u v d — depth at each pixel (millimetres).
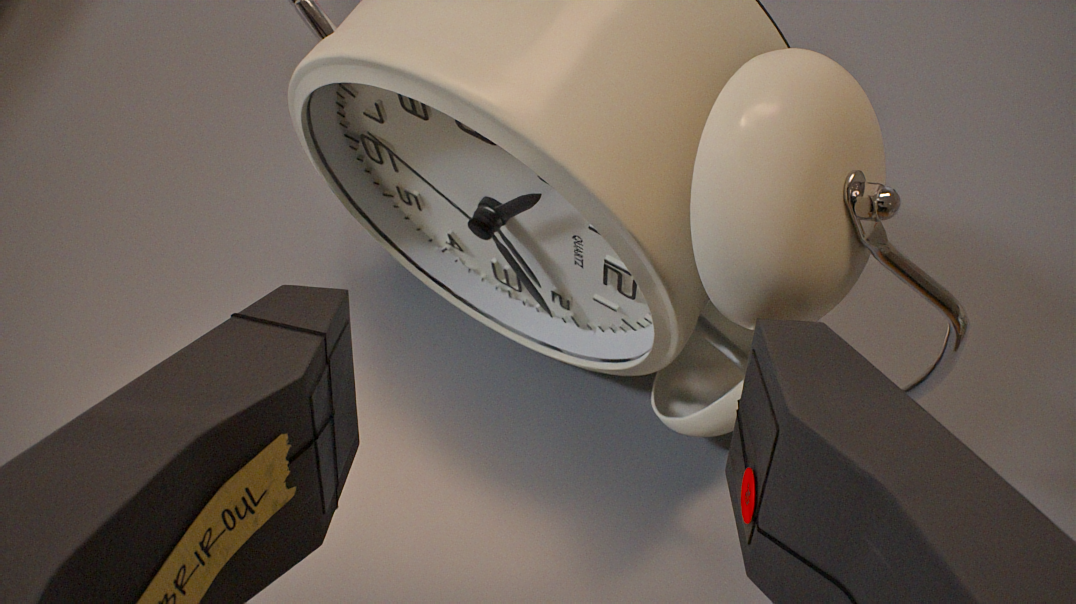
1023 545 71
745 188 118
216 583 86
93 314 213
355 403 112
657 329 158
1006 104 283
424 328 219
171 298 217
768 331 102
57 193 231
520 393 212
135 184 235
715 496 203
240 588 90
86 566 66
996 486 78
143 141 243
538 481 201
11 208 228
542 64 134
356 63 141
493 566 190
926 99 280
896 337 230
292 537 95
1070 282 246
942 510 75
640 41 139
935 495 77
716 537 197
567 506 198
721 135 120
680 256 145
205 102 253
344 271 226
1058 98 288
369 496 195
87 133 243
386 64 136
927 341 230
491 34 136
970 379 225
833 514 85
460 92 131
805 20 296
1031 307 240
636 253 140
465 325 221
